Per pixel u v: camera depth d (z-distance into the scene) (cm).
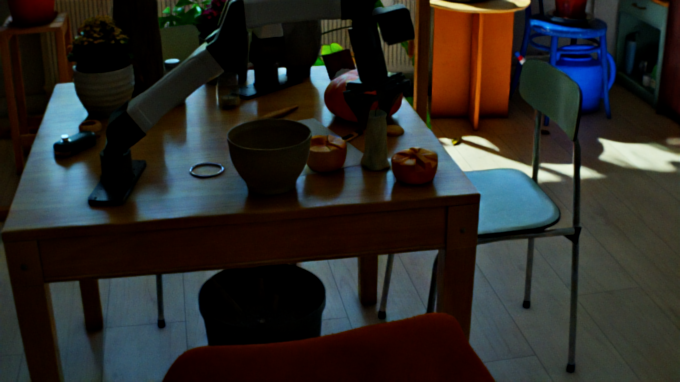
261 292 228.7
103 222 156.6
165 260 161.8
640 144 398.5
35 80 434.0
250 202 164.4
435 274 216.1
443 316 119.2
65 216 158.8
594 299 274.6
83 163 182.0
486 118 429.5
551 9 471.1
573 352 236.9
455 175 175.8
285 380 110.4
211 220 159.7
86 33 201.3
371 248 168.8
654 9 434.4
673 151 390.7
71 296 276.8
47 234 154.7
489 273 291.0
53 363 165.3
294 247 165.6
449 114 428.8
